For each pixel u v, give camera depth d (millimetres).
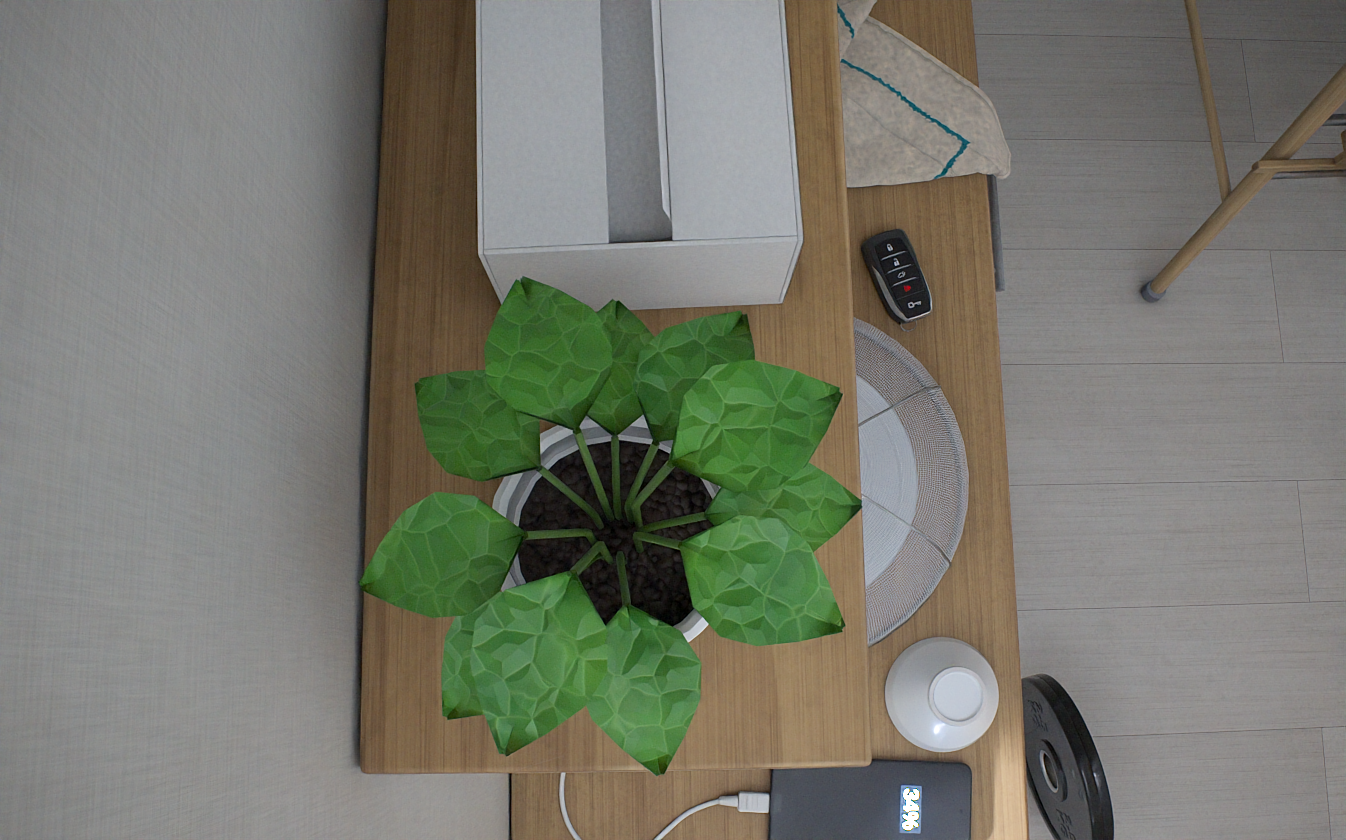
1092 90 1877
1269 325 1809
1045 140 1858
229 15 324
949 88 999
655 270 432
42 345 224
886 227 976
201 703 301
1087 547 1736
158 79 278
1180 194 1846
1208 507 1752
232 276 328
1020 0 1904
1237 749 1685
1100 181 1847
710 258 422
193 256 300
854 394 476
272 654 358
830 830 875
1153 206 1841
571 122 415
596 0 424
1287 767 1681
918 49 1006
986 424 947
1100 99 1874
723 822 884
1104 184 1846
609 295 459
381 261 482
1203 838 1660
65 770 229
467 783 706
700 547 312
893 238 958
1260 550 1741
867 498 819
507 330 316
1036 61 1884
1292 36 1906
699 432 292
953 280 969
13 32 212
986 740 900
